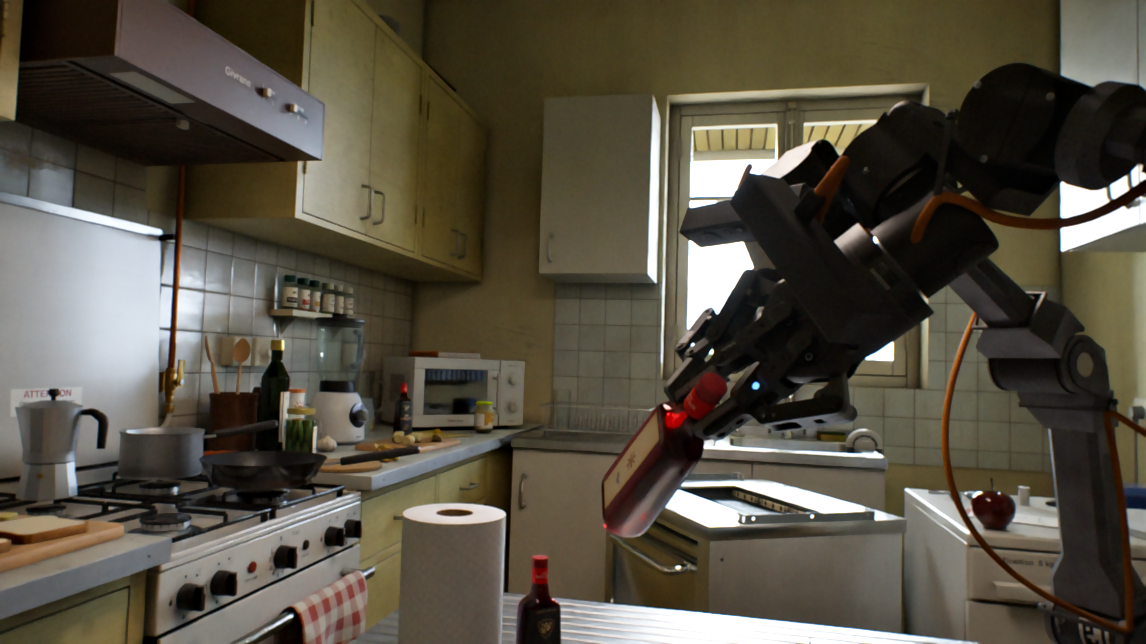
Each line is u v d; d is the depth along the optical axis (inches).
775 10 122.11
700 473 90.75
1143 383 87.84
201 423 80.31
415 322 132.94
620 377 124.08
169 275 75.32
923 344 116.65
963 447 112.09
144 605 42.00
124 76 48.12
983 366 112.12
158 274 70.67
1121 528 28.93
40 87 51.08
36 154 60.70
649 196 112.16
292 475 57.37
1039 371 29.71
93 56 45.30
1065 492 31.50
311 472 58.99
